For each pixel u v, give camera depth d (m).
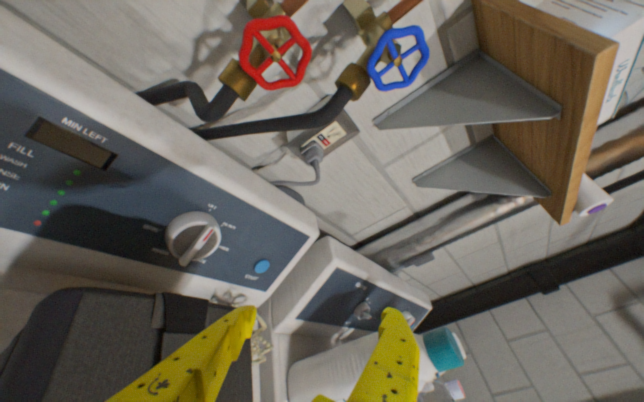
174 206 0.316
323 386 0.421
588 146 0.336
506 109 0.362
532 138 0.429
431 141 0.570
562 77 0.286
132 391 0.064
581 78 0.262
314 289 0.498
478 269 1.360
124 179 0.275
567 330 1.320
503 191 0.531
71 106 0.229
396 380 0.066
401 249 0.747
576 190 0.425
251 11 0.273
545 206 0.546
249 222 0.387
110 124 0.249
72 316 0.140
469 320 1.567
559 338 1.324
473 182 0.573
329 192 0.630
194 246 0.317
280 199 0.431
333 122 0.415
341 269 0.514
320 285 0.503
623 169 0.855
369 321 0.705
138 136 0.266
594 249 1.294
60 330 0.134
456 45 0.416
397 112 0.478
